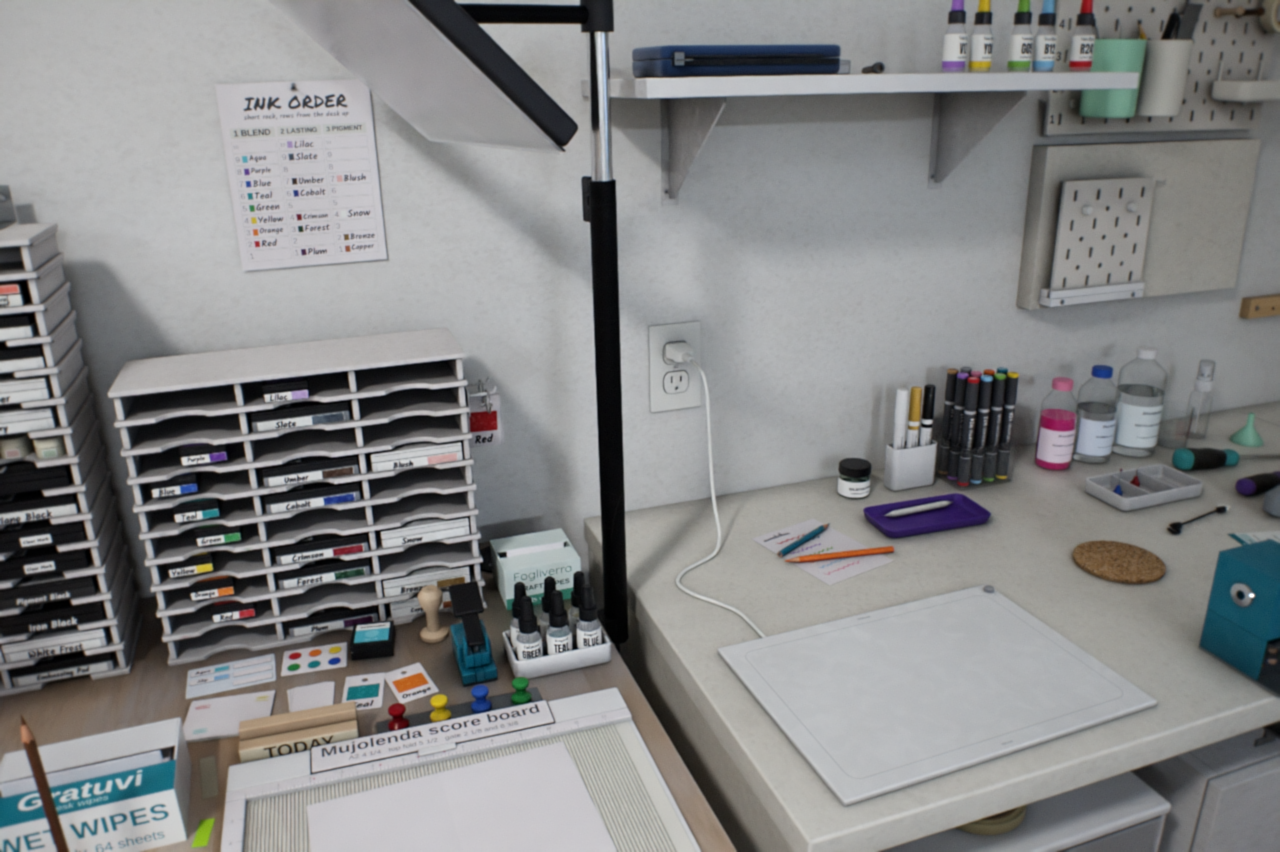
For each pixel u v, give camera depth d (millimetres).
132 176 960
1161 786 989
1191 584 1053
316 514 1019
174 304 1012
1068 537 1168
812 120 1183
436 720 866
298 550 974
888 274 1290
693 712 943
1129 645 944
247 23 951
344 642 1003
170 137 961
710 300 1216
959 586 1064
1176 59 1212
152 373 921
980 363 1389
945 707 852
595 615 946
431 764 809
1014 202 1320
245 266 1020
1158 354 1501
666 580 1093
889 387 1350
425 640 1000
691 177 1156
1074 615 1000
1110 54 1191
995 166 1292
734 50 928
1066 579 1072
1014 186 1312
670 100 1109
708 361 1243
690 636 983
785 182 1198
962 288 1337
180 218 987
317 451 956
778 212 1208
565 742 832
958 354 1371
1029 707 848
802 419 1319
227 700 904
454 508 1027
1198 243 1417
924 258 1301
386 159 1036
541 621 966
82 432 913
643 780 784
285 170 1003
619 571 1026
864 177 1232
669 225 1166
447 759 813
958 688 877
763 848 813
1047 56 1070
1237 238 1441
